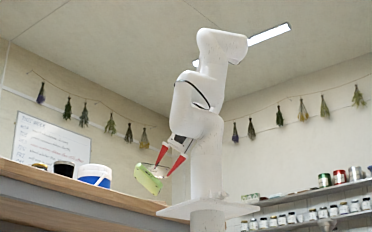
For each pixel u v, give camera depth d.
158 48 5.167
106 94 5.974
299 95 5.540
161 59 5.379
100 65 5.485
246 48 1.562
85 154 5.422
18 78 4.953
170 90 6.074
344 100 5.241
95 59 5.361
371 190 4.705
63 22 4.691
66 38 4.958
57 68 5.435
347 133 5.090
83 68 5.542
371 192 4.698
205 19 4.683
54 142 5.111
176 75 5.719
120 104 6.131
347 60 5.373
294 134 5.527
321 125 5.333
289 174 5.398
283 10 4.537
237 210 1.347
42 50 5.163
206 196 1.350
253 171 5.730
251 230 5.224
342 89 5.300
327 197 5.004
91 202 1.712
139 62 5.435
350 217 4.636
